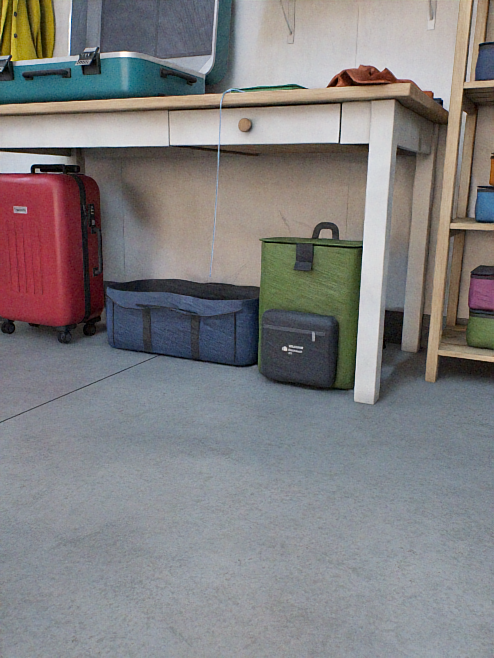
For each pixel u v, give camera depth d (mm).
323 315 1616
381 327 1539
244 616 794
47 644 743
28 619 784
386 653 737
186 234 2478
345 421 1452
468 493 1123
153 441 1322
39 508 1046
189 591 840
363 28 2018
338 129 1471
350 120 1456
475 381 1772
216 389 1663
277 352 1674
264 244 1697
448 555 933
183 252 2502
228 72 2259
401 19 1962
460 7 1537
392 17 1973
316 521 1019
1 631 763
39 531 978
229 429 1393
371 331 1526
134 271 2632
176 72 1816
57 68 1807
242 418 1460
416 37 1953
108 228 2649
